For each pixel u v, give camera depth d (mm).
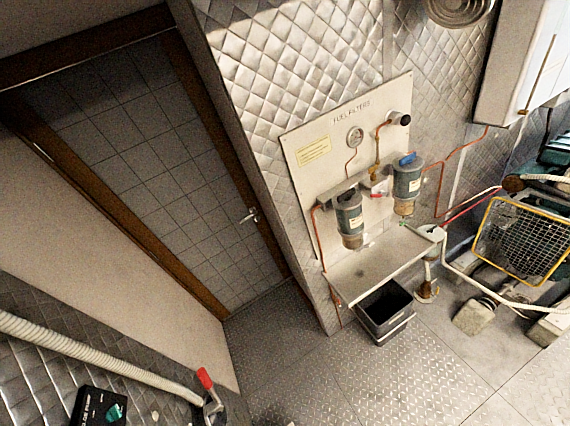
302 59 656
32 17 584
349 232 886
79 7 640
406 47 788
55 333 578
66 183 1067
